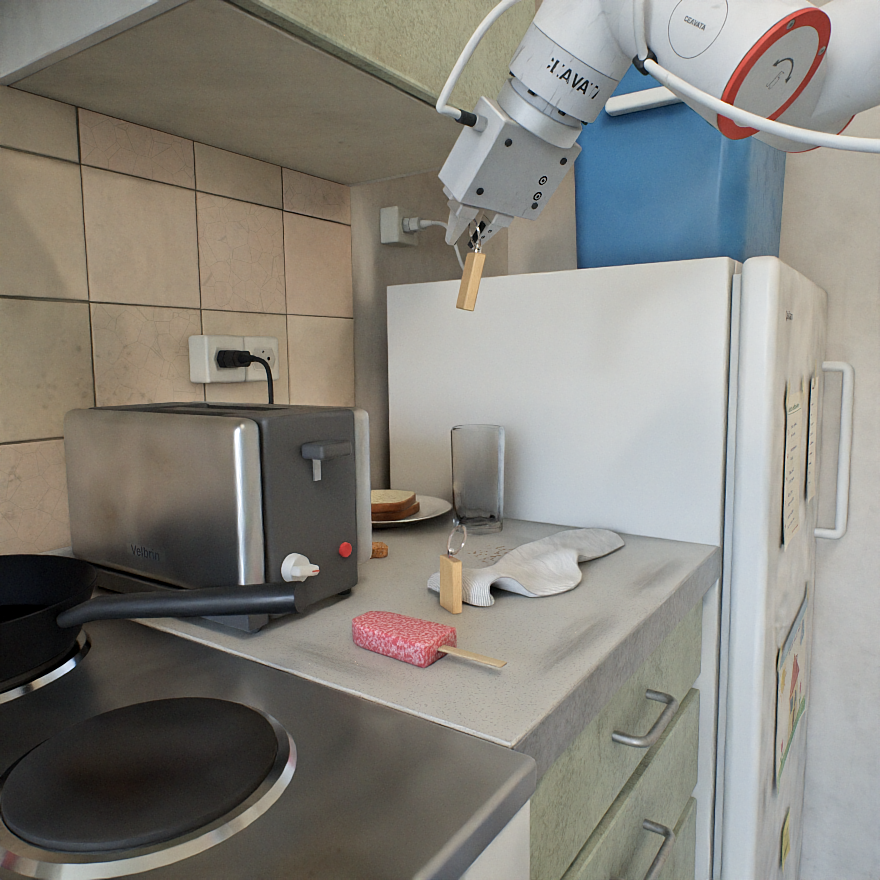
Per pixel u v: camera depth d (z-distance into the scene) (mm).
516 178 571
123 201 834
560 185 1534
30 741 444
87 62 667
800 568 1130
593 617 645
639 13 430
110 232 823
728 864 916
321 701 492
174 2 558
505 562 787
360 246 1197
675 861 850
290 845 346
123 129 829
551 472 1005
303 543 634
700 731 920
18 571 654
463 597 681
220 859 337
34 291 756
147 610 502
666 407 904
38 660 523
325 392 1136
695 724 899
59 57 655
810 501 1197
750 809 894
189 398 924
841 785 1334
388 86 735
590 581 748
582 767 580
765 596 866
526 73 513
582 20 482
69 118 777
